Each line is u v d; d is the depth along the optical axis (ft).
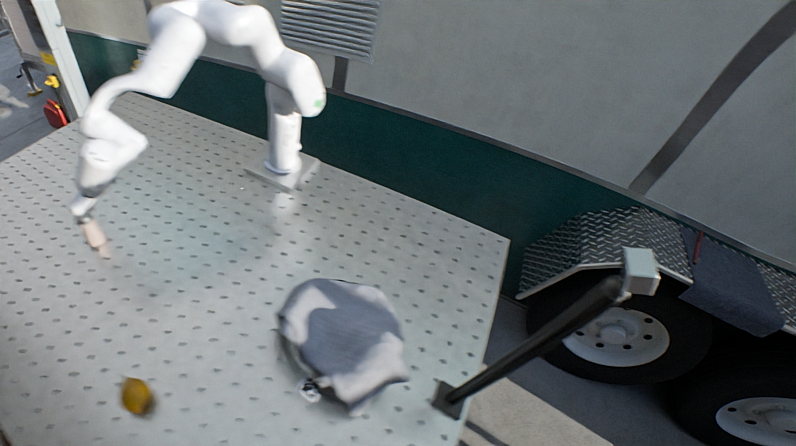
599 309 1.056
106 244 3.113
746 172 2.347
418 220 3.179
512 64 3.315
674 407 3.791
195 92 6.676
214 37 2.269
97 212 3.411
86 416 2.105
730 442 3.100
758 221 2.453
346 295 2.297
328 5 4.105
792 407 2.579
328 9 4.116
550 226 4.109
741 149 2.294
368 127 4.917
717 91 2.217
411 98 4.261
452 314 2.502
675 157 2.748
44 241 3.166
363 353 1.912
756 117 2.107
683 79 2.366
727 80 2.125
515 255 4.698
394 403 2.099
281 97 2.976
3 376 2.282
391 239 3.032
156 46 2.056
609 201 3.453
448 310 2.527
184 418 2.094
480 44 3.391
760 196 2.351
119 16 6.522
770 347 2.610
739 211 2.537
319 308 2.274
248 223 3.229
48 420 2.085
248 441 1.993
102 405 2.189
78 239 3.168
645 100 2.687
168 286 2.780
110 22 6.801
